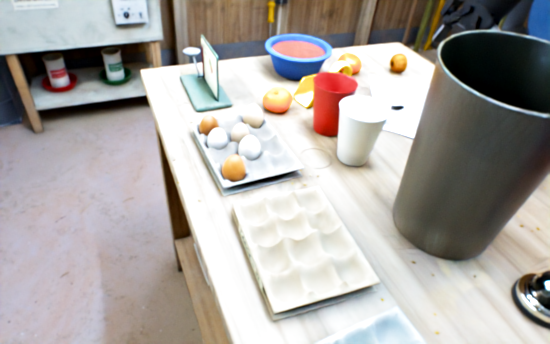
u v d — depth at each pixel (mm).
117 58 2286
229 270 575
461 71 604
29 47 1884
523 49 579
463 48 578
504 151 433
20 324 1338
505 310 552
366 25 3087
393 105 929
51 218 1716
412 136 871
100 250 1602
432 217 565
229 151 762
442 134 483
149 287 1486
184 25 2542
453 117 456
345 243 609
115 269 1537
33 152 2058
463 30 2557
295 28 3102
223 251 601
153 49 2147
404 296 559
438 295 564
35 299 1414
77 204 1791
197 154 781
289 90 1012
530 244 653
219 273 570
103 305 1415
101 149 2114
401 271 593
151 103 923
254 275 571
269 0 2872
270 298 517
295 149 816
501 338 518
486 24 652
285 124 886
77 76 2405
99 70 2483
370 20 3071
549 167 463
